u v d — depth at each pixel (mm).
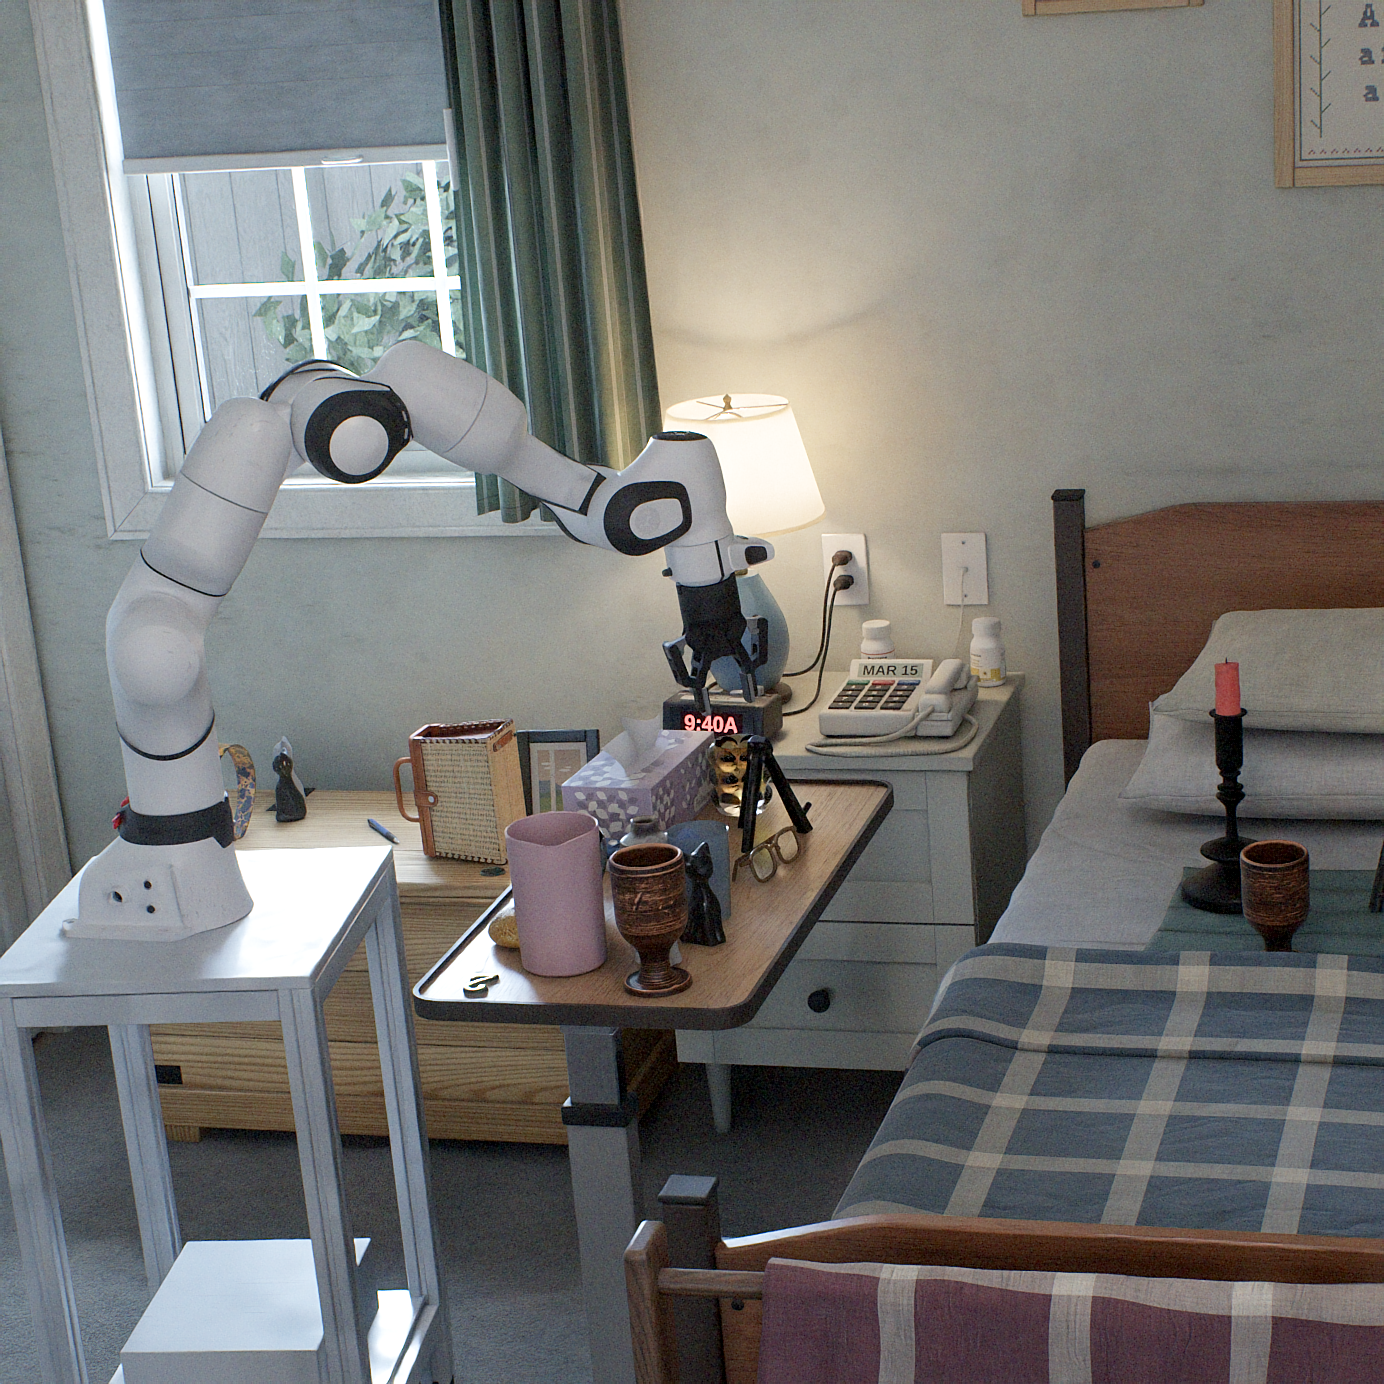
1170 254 4417
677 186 4580
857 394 4615
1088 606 4531
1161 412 4500
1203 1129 3216
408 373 3425
